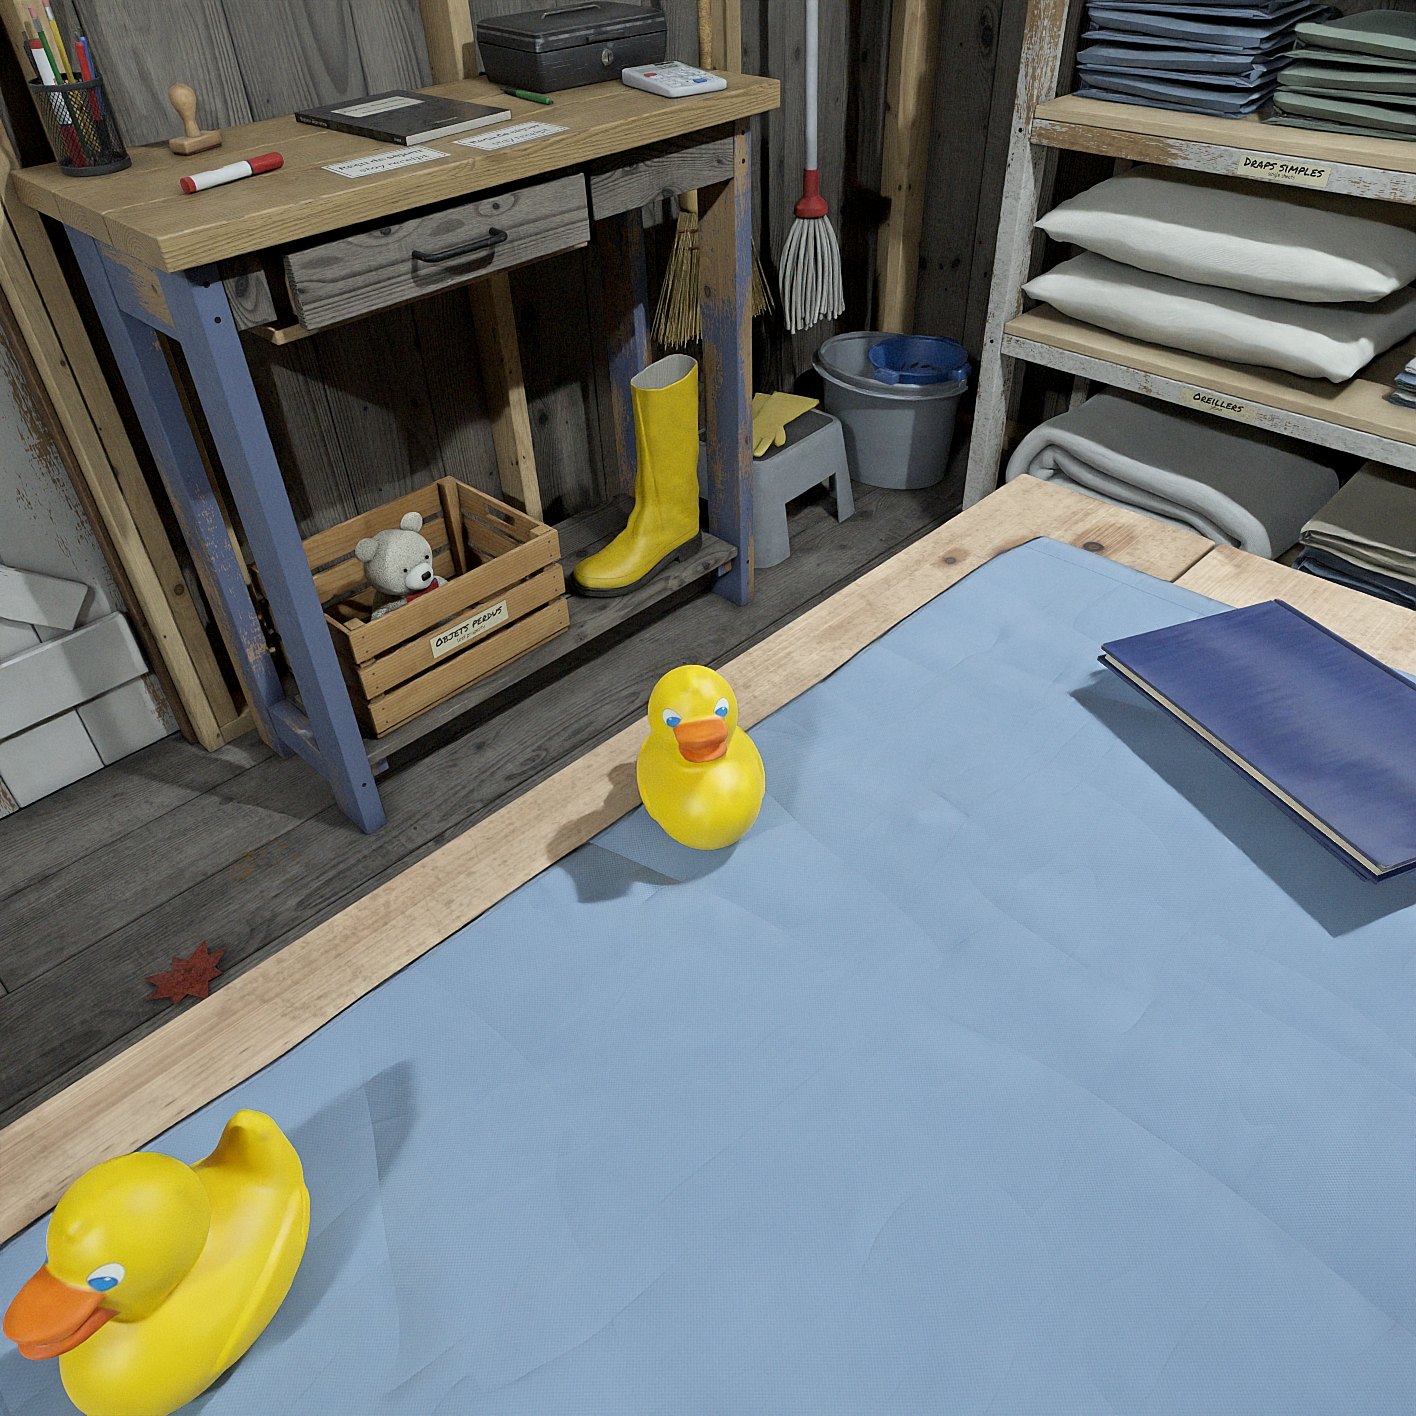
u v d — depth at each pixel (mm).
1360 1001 476
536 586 1881
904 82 2506
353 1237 410
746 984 493
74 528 1739
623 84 1712
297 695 1878
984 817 556
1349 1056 457
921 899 527
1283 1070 453
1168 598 710
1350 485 2011
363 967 510
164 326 1376
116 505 1683
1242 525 2001
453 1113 449
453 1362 376
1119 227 1892
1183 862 540
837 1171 426
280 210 1258
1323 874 531
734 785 530
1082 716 625
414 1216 415
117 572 1774
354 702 1769
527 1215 416
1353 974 487
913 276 2800
